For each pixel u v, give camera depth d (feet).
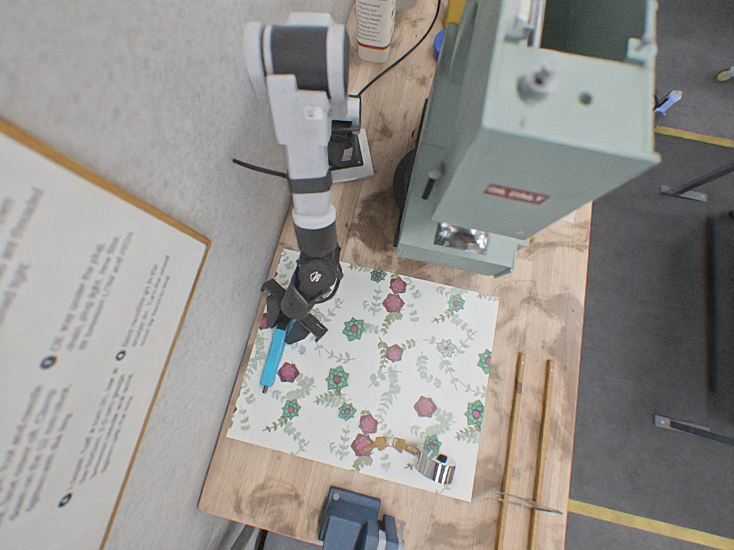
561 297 1.965
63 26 0.602
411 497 1.727
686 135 5.380
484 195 0.806
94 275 0.759
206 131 1.101
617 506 4.140
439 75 1.511
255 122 1.428
